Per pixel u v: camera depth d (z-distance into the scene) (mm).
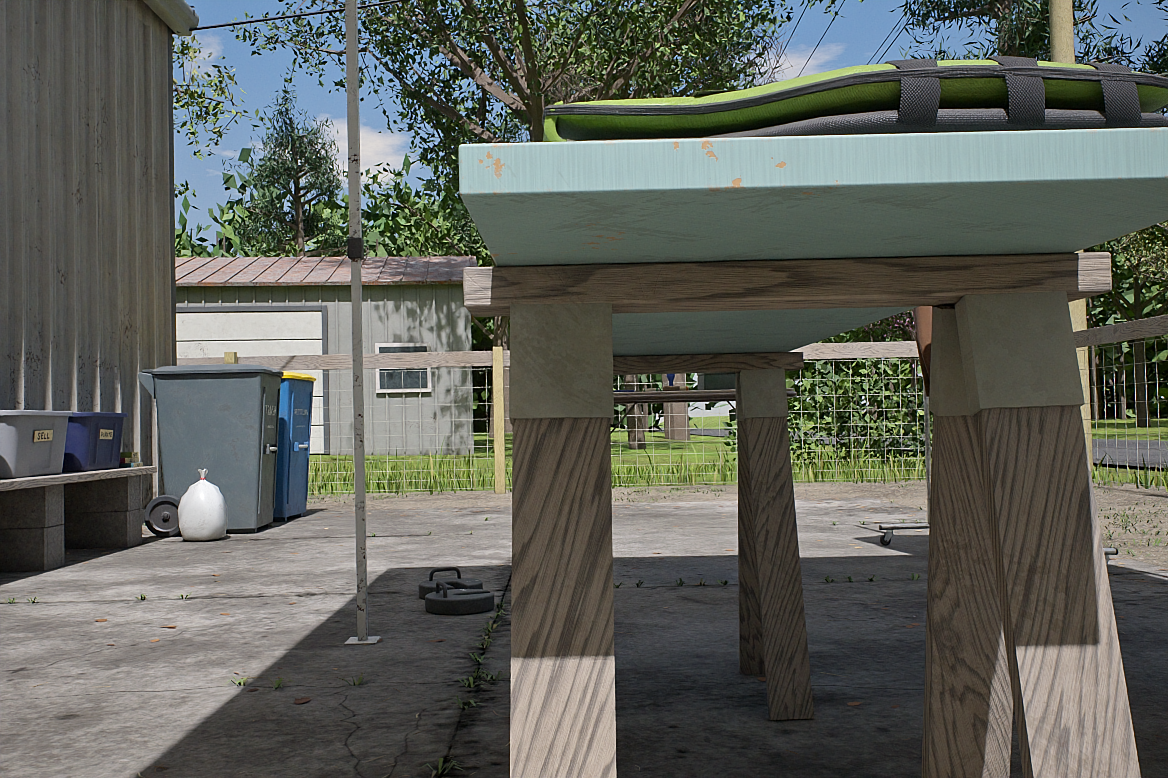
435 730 2121
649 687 2425
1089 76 703
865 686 2388
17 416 4640
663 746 1981
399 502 8747
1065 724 882
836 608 3378
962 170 682
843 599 3542
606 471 940
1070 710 885
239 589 4091
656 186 682
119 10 7011
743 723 2119
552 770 876
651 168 683
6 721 2265
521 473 940
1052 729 882
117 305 6831
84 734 2152
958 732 1135
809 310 1448
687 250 917
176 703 2382
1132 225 846
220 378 6271
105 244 6727
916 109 693
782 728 2078
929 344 4511
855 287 976
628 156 683
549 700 890
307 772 1879
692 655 2747
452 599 3417
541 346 966
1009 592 911
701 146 683
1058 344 963
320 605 3672
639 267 977
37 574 4682
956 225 827
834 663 2620
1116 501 7186
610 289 977
